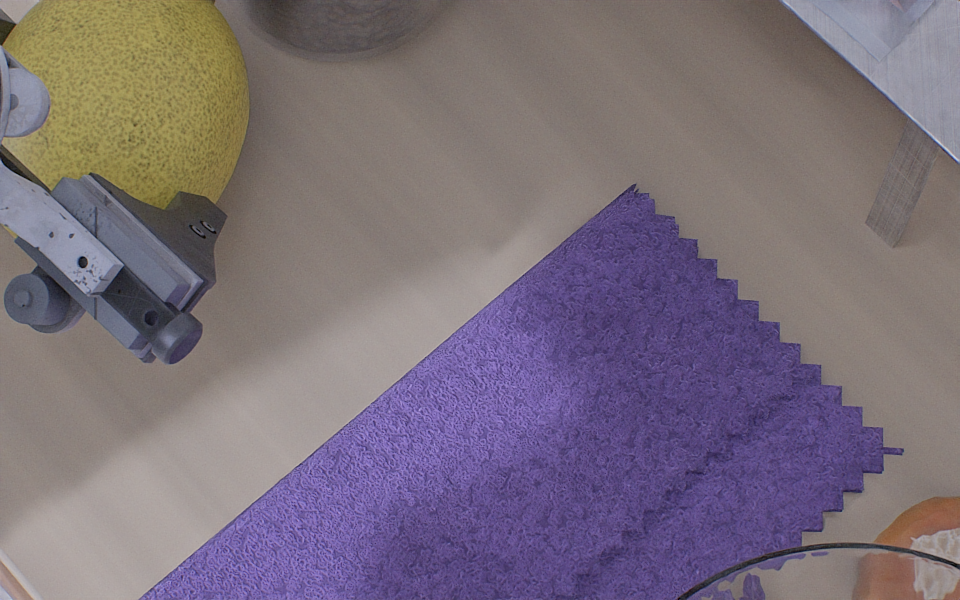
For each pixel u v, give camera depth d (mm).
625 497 606
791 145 660
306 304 633
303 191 648
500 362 622
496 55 669
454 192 649
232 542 598
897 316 637
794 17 679
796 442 617
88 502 606
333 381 623
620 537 601
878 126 663
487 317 629
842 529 609
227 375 623
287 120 658
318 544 597
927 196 654
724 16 678
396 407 616
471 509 603
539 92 664
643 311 629
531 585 595
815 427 619
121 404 618
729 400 619
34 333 627
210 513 606
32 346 625
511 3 677
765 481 612
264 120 658
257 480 610
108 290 507
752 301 635
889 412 624
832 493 611
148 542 602
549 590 594
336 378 624
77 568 598
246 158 652
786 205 651
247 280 636
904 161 606
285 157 653
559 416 615
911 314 637
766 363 624
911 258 645
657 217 645
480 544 599
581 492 606
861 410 622
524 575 596
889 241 643
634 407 617
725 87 667
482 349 624
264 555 596
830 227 648
